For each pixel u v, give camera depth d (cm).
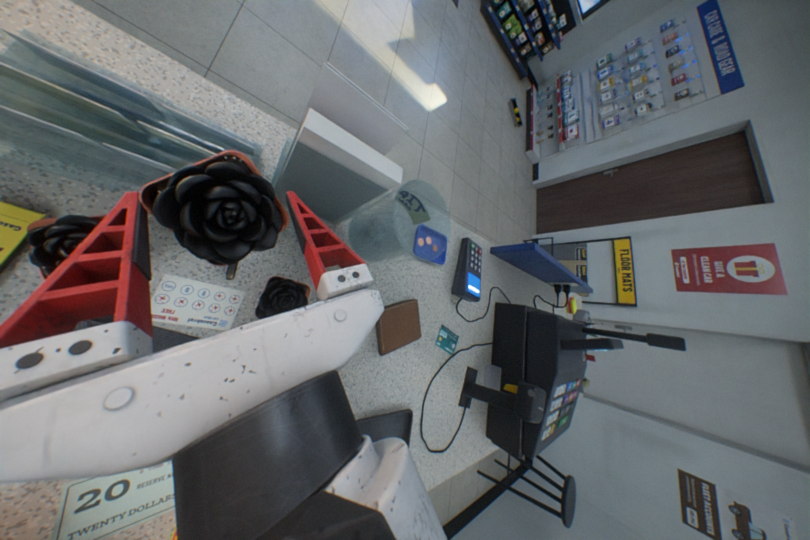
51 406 5.5
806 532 137.0
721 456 168.4
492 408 64.6
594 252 272.1
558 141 341.3
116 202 23.0
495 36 317.8
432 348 52.7
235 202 11.9
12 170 19.1
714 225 202.6
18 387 5.7
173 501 23.8
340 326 10.2
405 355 47.2
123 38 24.1
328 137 17.8
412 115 185.3
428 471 48.8
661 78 261.3
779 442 159.0
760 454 161.2
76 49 21.9
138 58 24.8
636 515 192.3
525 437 57.0
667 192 244.4
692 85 237.8
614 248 255.4
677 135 238.9
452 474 53.8
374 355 42.3
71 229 17.2
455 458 55.0
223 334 8.8
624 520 196.7
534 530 178.2
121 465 5.5
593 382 251.3
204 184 11.1
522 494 176.6
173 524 23.6
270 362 8.2
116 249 9.5
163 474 23.5
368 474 7.1
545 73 385.3
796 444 154.0
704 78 231.5
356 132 24.7
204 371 7.2
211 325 27.3
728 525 158.1
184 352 7.2
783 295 166.1
